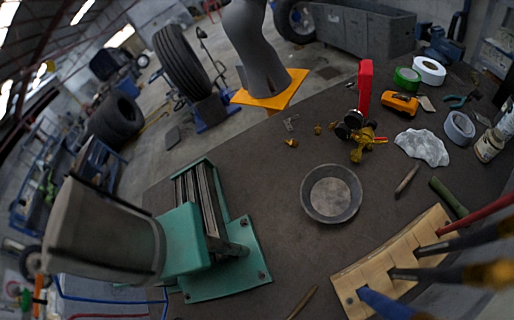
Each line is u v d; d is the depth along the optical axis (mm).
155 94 4129
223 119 2171
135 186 2209
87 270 109
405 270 149
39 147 5787
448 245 111
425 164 328
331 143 477
